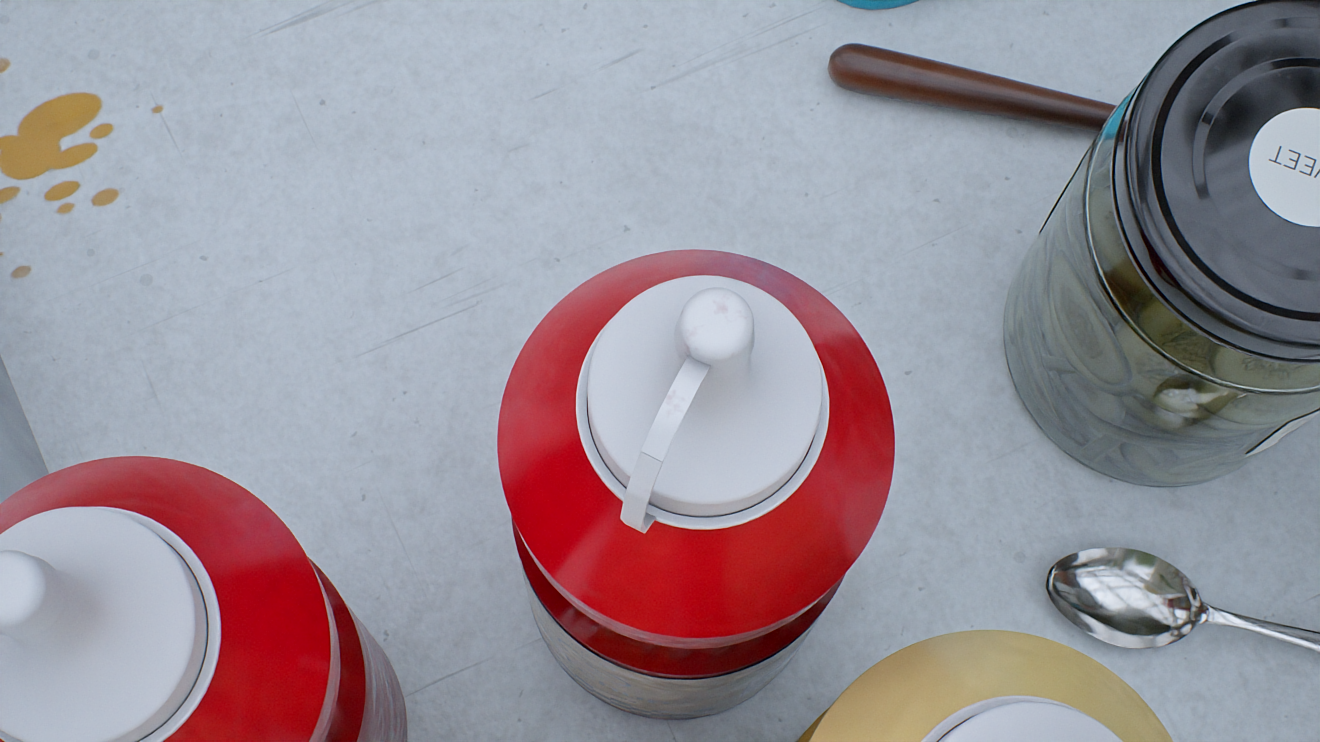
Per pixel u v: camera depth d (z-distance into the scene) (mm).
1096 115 691
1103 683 463
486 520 670
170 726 432
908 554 670
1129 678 663
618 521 453
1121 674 663
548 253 690
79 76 700
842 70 692
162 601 421
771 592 466
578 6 709
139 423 674
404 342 682
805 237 693
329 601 536
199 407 676
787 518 453
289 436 675
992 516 673
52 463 671
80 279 685
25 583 375
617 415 431
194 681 433
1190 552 672
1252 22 538
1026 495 675
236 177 693
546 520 468
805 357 436
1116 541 673
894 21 710
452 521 670
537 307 686
